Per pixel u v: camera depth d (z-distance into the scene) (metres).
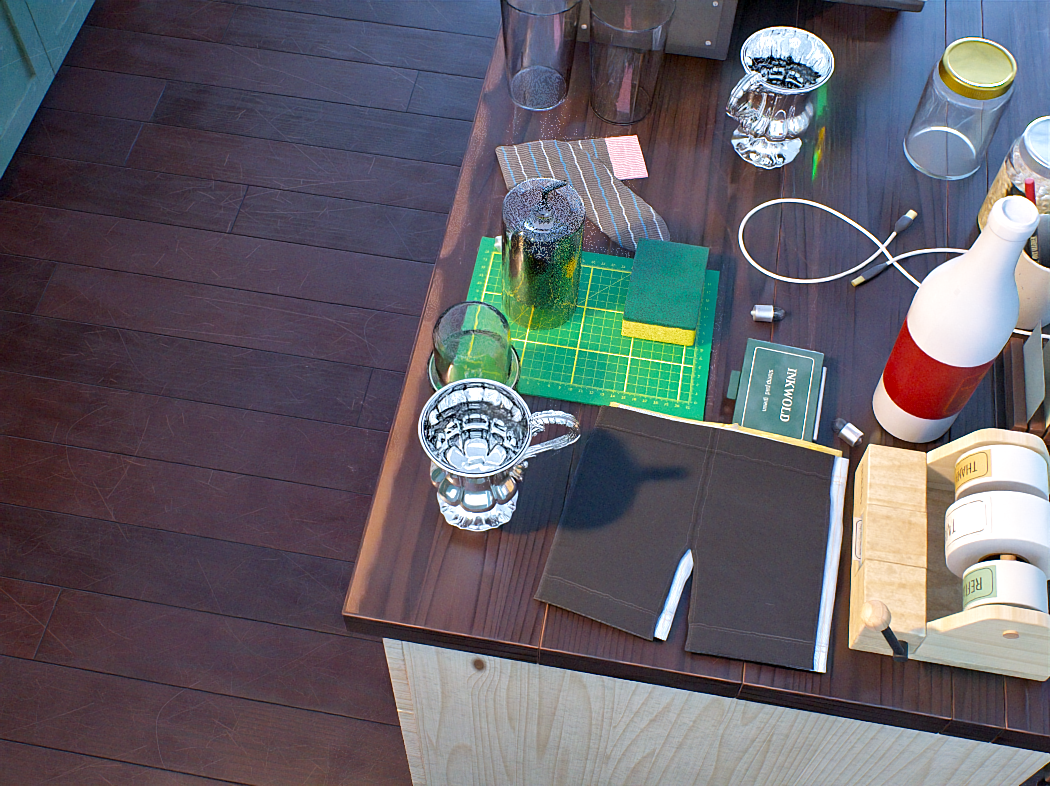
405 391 1.174
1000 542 0.981
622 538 1.082
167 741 1.918
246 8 2.797
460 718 1.241
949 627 0.979
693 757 1.215
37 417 2.223
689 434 1.135
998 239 0.940
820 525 1.091
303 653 1.996
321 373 2.281
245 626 2.019
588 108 1.373
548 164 1.320
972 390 1.082
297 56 2.718
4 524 2.111
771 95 1.240
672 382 1.180
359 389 2.263
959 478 1.044
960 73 1.232
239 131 2.598
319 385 2.267
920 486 1.068
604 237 1.276
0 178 2.389
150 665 1.982
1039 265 1.145
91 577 2.061
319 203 2.496
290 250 2.432
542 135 1.350
